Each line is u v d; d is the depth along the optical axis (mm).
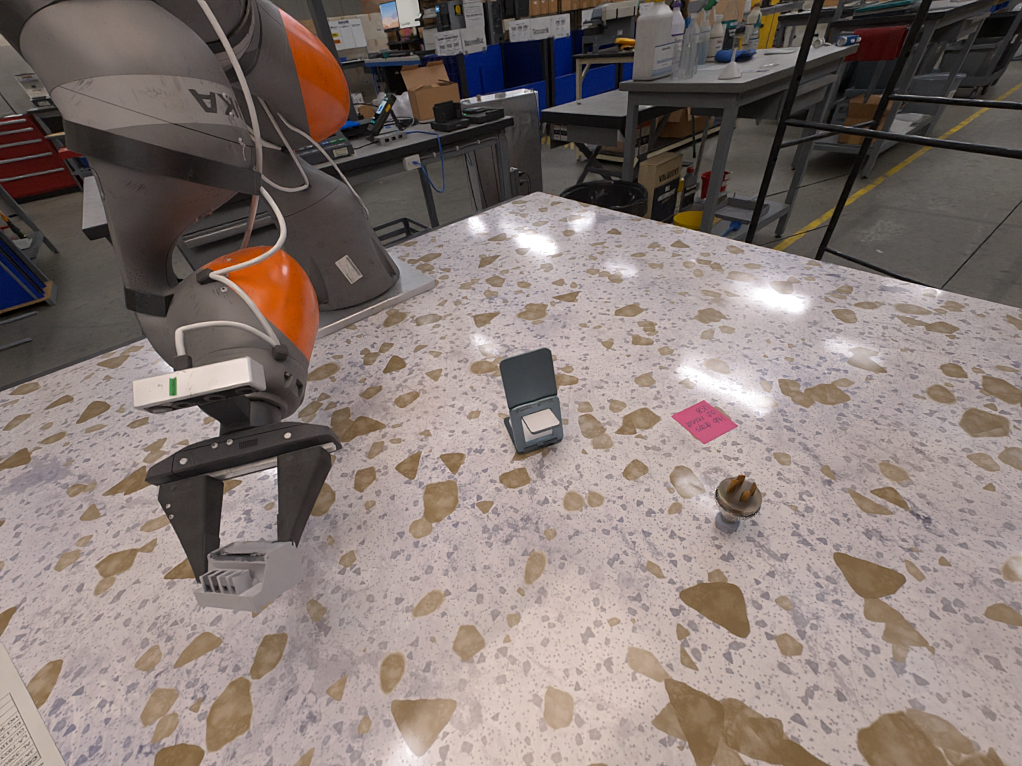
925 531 422
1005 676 333
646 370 649
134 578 475
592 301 821
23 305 2822
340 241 817
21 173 5325
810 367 616
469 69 5104
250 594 303
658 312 767
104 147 345
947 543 412
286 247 831
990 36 4497
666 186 2179
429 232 1207
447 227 1213
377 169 1541
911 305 702
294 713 363
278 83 601
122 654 415
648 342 702
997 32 4452
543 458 541
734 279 826
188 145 362
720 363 644
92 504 564
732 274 841
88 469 615
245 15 501
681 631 378
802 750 313
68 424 700
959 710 321
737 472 495
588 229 1092
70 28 316
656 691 347
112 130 341
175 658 407
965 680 334
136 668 404
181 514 359
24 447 668
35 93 5310
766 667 352
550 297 850
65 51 319
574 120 2295
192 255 1316
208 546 353
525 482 516
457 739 337
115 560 496
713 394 595
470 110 1734
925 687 333
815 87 1870
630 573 420
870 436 514
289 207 762
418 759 331
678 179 2226
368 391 683
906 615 370
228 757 345
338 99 702
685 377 628
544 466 531
